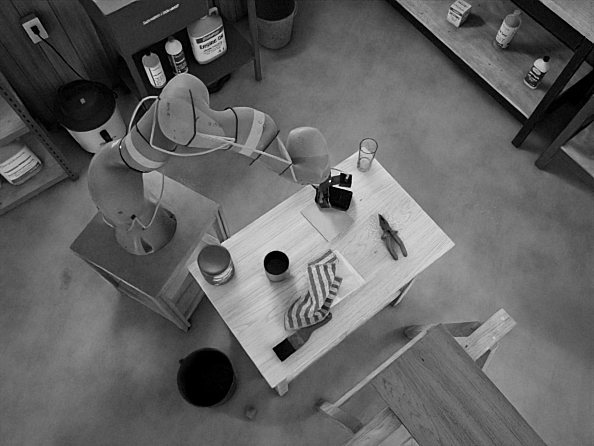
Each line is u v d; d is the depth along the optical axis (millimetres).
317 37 3184
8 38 2357
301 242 1763
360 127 2916
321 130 2904
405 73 3079
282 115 2942
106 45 2631
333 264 1694
